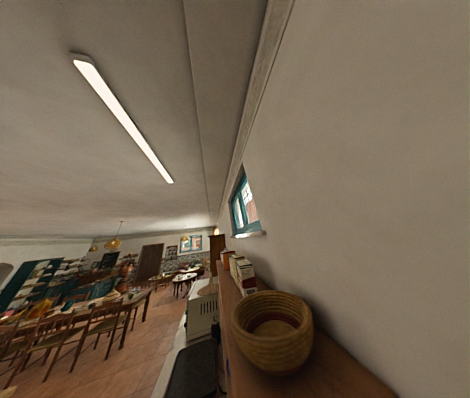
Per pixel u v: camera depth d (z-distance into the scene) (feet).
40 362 5.844
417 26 0.412
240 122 2.665
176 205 8.007
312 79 0.826
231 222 4.950
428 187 0.407
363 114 0.567
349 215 0.646
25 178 3.642
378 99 0.515
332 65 0.692
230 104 2.304
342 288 0.701
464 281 0.357
